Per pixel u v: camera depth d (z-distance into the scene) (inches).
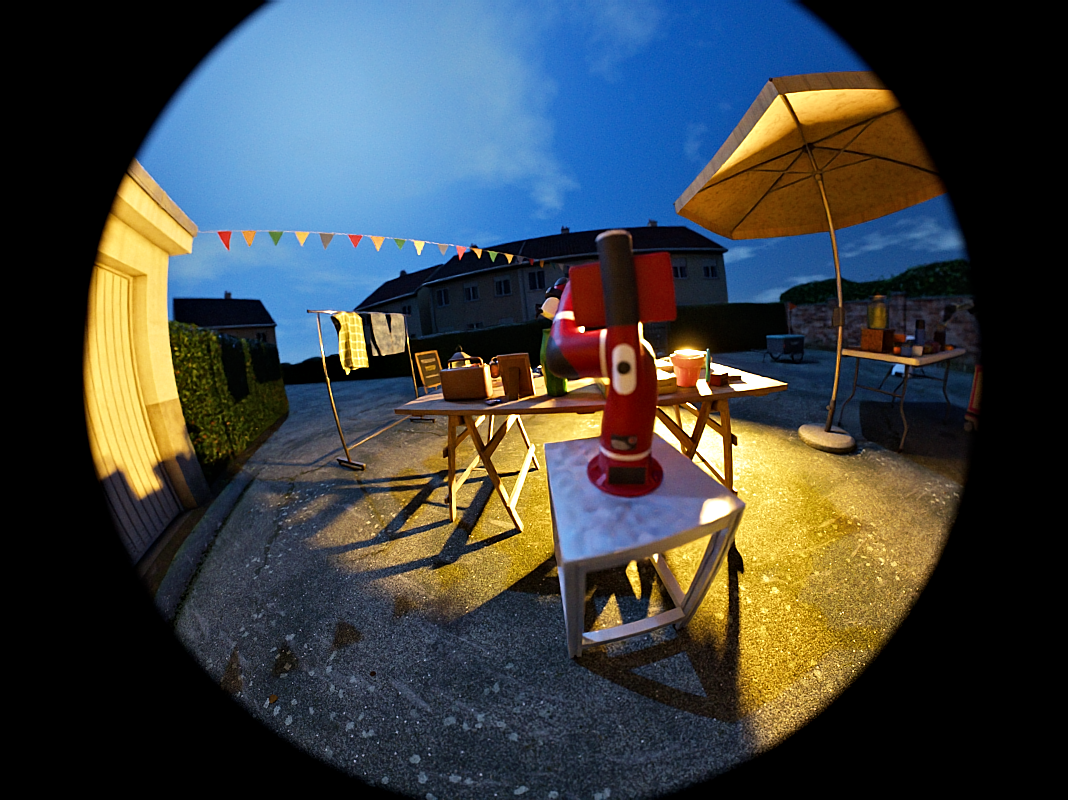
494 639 18.69
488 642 18.22
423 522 42.10
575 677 13.21
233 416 61.88
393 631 17.79
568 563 12.19
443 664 14.59
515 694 11.61
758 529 25.86
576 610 13.66
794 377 96.76
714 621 15.17
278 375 134.83
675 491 16.68
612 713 8.44
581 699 10.55
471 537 38.36
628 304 17.46
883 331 23.96
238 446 60.52
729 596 17.52
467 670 14.22
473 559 32.91
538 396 38.05
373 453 75.69
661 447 24.42
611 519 15.29
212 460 39.72
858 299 106.49
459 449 78.69
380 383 267.23
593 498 18.14
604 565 12.49
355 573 26.17
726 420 29.06
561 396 36.50
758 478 37.92
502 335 287.26
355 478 57.76
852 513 16.74
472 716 8.78
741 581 18.77
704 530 12.60
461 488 55.34
